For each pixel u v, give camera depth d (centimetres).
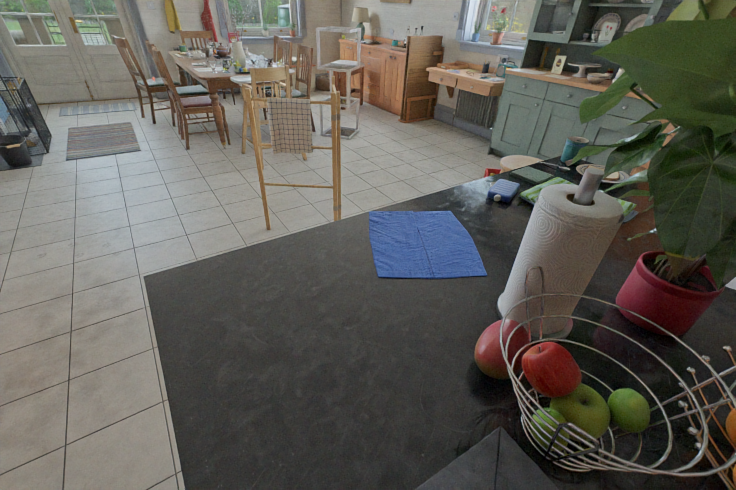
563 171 144.6
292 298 78.8
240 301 77.5
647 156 57.1
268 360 65.2
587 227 56.2
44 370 165.3
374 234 101.0
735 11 47.2
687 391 47.4
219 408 57.5
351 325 72.8
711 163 43.5
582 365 66.7
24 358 170.4
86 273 221.5
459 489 47.6
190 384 60.8
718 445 55.7
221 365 64.1
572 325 73.0
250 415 56.7
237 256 90.8
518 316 70.3
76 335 182.2
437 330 72.5
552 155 355.0
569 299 65.4
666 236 44.1
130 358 171.6
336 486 48.9
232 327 71.4
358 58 429.5
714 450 55.0
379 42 564.9
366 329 72.1
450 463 51.8
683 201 43.6
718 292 66.7
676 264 42.6
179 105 373.9
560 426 37.2
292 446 53.0
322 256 92.0
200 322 72.3
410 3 517.2
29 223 265.5
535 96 351.7
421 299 79.9
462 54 466.4
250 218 282.1
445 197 122.2
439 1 473.6
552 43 369.1
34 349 174.6
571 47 355.4
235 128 469.6
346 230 102.7
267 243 96.0
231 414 56.7
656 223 45.1
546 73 352.1
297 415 56.9
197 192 315.7
